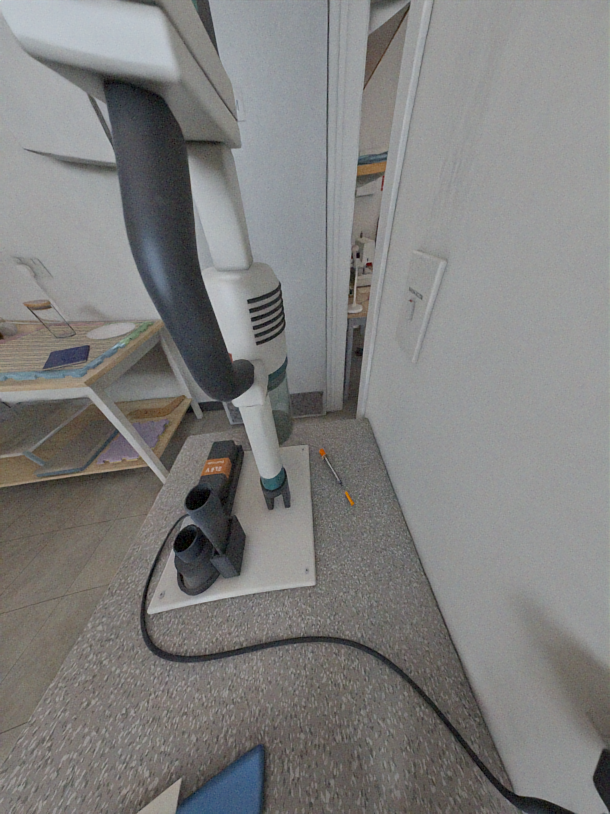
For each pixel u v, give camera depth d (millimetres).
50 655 1058
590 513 151
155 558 385
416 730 263
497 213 195
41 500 1573
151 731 278
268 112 963
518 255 179
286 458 501
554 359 159
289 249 1210
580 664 172
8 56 976
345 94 987
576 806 198
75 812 262
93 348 1226
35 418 1602
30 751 289
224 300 214
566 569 167
